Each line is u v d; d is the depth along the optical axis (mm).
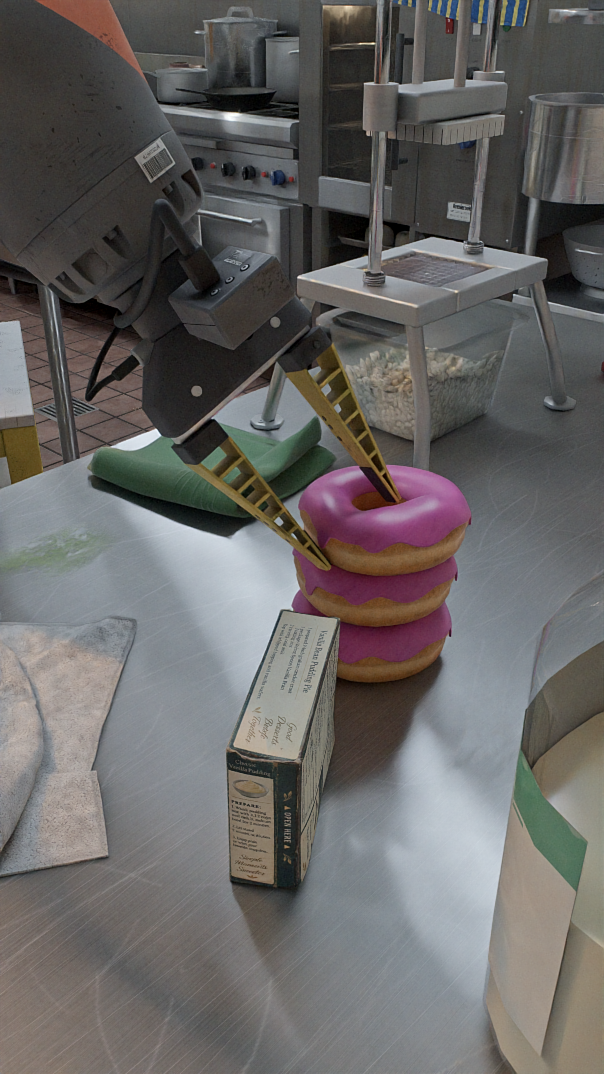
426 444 808
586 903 296
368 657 567
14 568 704
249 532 750
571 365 1077
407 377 934
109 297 480
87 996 406
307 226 3090
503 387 1018
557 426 928
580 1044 325
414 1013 398
